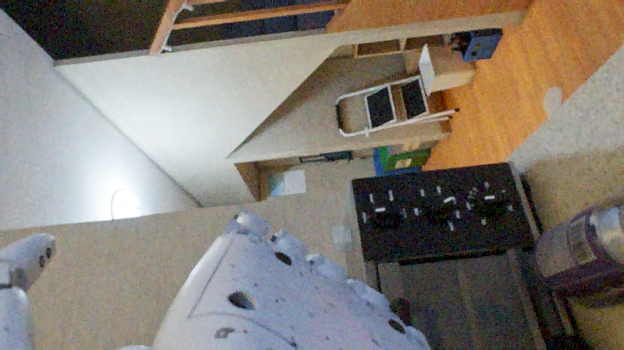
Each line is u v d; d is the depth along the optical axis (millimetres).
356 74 3381
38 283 840
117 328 795
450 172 452
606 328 356
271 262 99
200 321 67
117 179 2471
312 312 85
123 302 813
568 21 1636
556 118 394
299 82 2284
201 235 857
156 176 3089
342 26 1891
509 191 438
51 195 1836
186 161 3129
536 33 1866
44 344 792
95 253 857
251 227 139
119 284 828
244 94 2342
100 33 2937
